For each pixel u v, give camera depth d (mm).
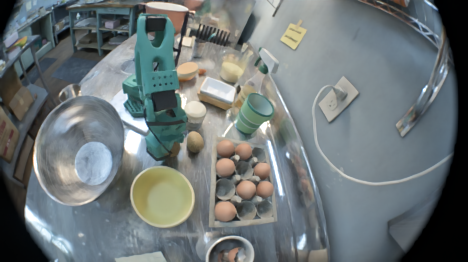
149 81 163
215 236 203
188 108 340
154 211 195
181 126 225
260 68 405
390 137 133
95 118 228
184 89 471
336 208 199
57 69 1013
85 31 1889
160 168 236
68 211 93
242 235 217
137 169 244
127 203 186
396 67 125
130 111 296
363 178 168
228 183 281
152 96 173
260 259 176
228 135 405
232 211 207
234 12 810
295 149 352
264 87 588
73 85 239
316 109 355
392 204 72
